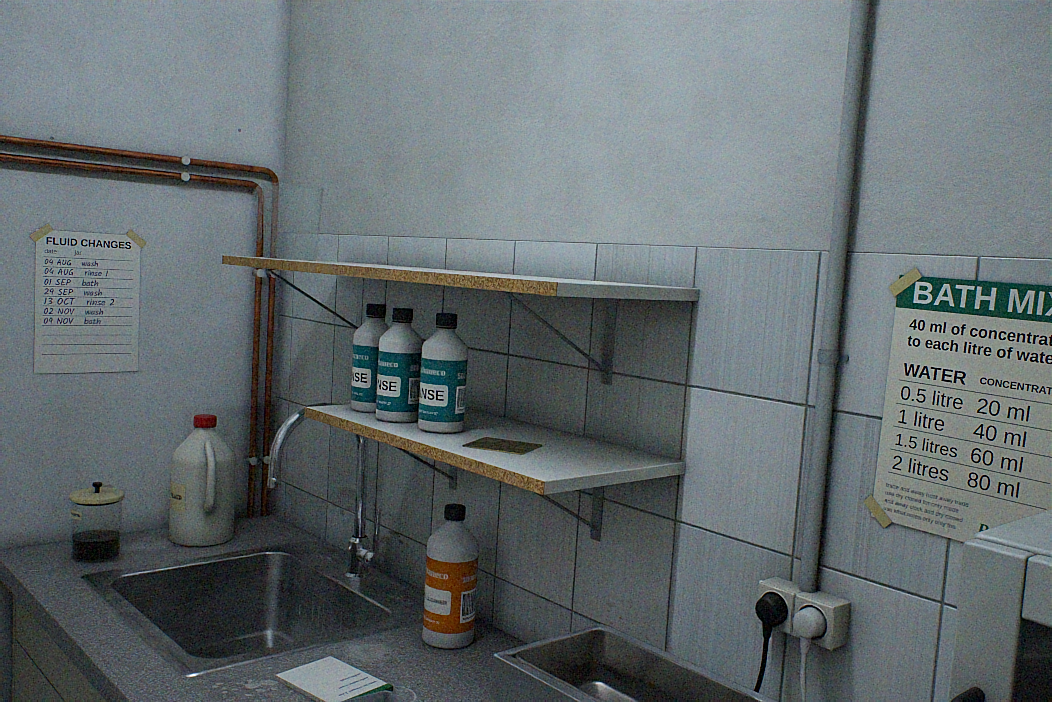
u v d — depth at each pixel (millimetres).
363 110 2037
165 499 2204
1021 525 753
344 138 2097
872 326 1171
